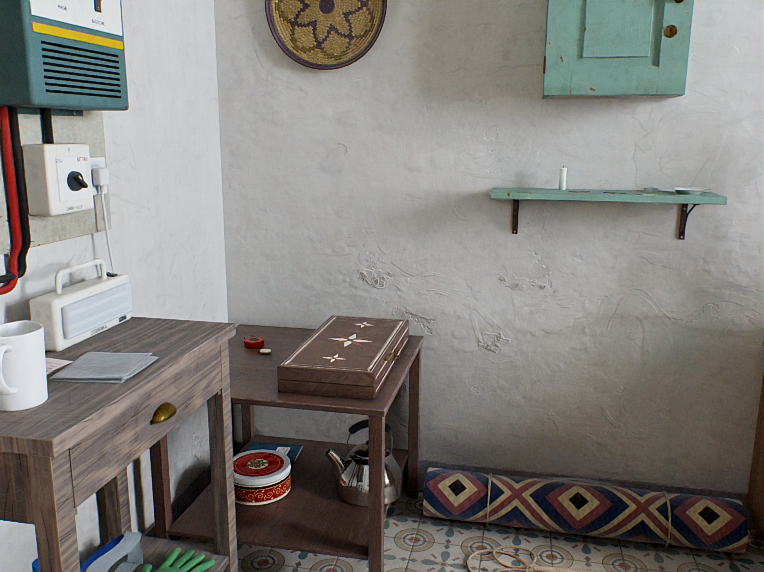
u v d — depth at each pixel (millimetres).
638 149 1997
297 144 2201
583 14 1805
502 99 2045
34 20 1222
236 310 2367
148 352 1344
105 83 1430
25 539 1444
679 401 2124
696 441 2139
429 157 2124
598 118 2002
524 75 2018
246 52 2172
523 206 2097
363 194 2191
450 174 2122
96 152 1585
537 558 1995
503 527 2150
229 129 2237
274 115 2196
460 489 2112
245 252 2315
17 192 1337
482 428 2273
